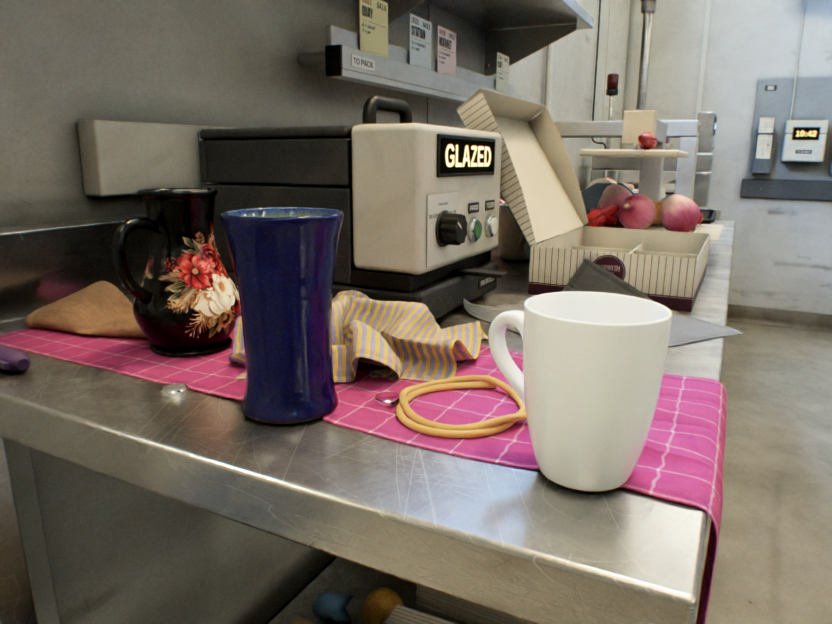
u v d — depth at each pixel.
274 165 0.697
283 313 0.413
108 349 0.597
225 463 0.379
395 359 0.511
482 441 0.409
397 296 0.660
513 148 0.979
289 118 1.205
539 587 0.294
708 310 0.776
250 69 1.095
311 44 1.237
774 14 3.859
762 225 4.145
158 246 0.559
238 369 0.541
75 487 0.880
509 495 0.344
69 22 0.792
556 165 1.116
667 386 0.510
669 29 4.149
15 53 0.736
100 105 0.846
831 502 2.013
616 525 0.316
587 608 0.285
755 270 4.222
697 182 3.132
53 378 0.519
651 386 0.323
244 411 0.442
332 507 0.344
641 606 0.272
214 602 1.171
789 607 1.531
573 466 0.336
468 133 0.712
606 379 0.314
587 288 0.820
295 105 1.216
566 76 2.956
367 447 0.401
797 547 1.775
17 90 0.744
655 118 1.239
